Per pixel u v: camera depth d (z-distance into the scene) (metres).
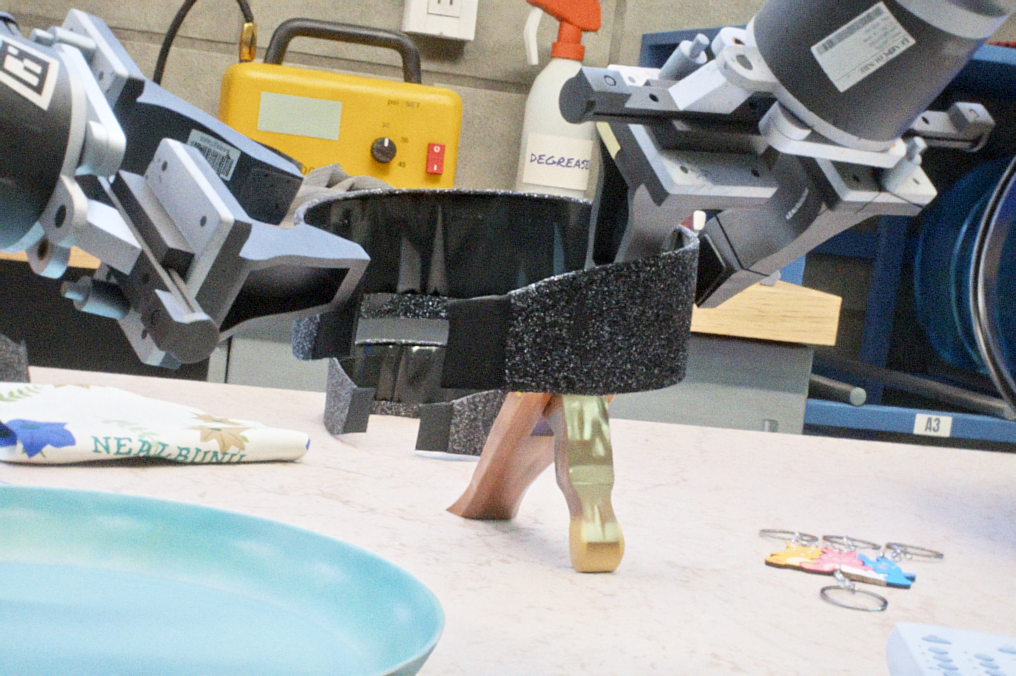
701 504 0.946
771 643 0.684
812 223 0.570
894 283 2.004
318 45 1.841
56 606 0.588
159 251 0.450
